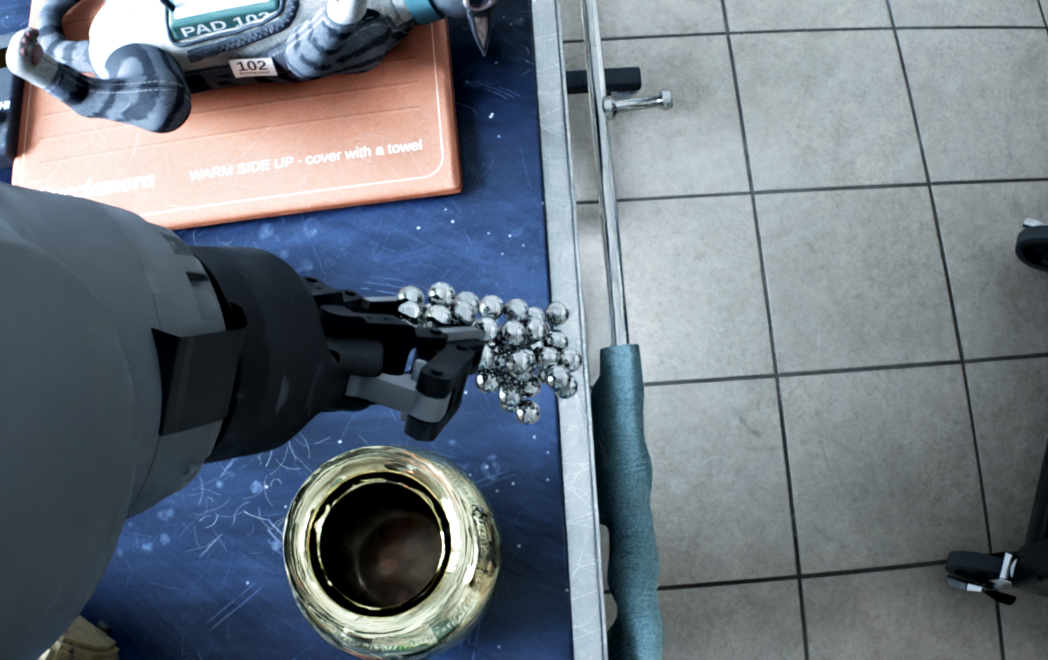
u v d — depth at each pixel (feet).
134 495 0.960
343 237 2.838
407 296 1.582
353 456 2.208
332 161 2.853
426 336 1.435
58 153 2.913
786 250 5.421
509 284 2.773
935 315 5.272
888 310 5.293
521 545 2.564
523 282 2.773
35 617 0.686
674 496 5.061
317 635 2.517
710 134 5.647
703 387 5.220
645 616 2.605
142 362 0.913
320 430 2.677
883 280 5.344
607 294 2.917
